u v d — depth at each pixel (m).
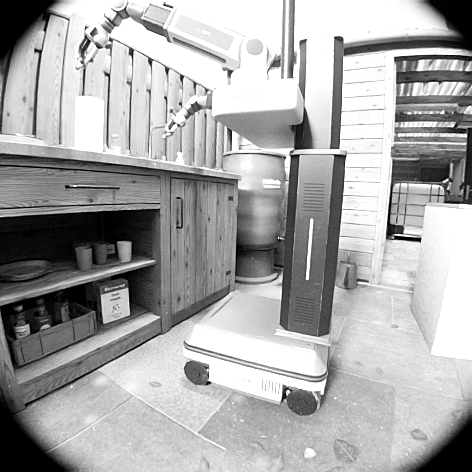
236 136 2.758
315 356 0.851
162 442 0.740
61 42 1.273
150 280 1.415
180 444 0.739
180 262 1.449
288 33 0.910
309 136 0.855
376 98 2.142
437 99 3.092
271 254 2.345
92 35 0.758
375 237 2.284
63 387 0.920
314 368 0.833
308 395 0.846
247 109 0.732
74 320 1.052
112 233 1.545
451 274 1.153
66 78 1.328
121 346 1.162
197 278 1.602
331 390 1.005
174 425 0.812
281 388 0.870
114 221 1.522
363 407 0.905
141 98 1.836
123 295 1.327
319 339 0.902
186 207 1.445
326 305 0.901
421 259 1.666
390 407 0.895
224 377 0.941
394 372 1.105
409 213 4.890
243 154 2.084
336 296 2.035
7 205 0.710
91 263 1.123
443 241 1.284
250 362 0.902
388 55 2.038
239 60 0.785
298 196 0.870
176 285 1.440
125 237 1.485
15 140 0.792
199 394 0.967
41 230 1.282
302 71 0.847
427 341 1.325
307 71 0.828
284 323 0.961
